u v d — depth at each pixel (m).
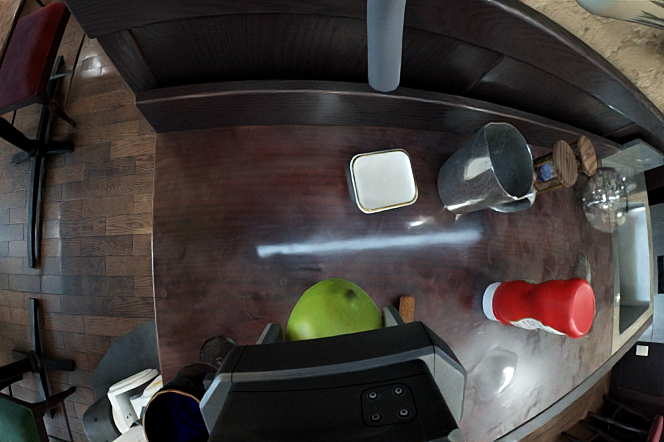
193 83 0.270
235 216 0.307
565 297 0.212
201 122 0.293
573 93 0.291
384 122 0.339
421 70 0.285
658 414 0.943
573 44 0.190
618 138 0.405
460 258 0.354
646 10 0.053
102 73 1.073
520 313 0.271
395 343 0.113
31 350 0.796
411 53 0.257
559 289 0.222
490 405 0.342
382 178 0.340
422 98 0.289
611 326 0.426
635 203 0.529
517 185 0.284
